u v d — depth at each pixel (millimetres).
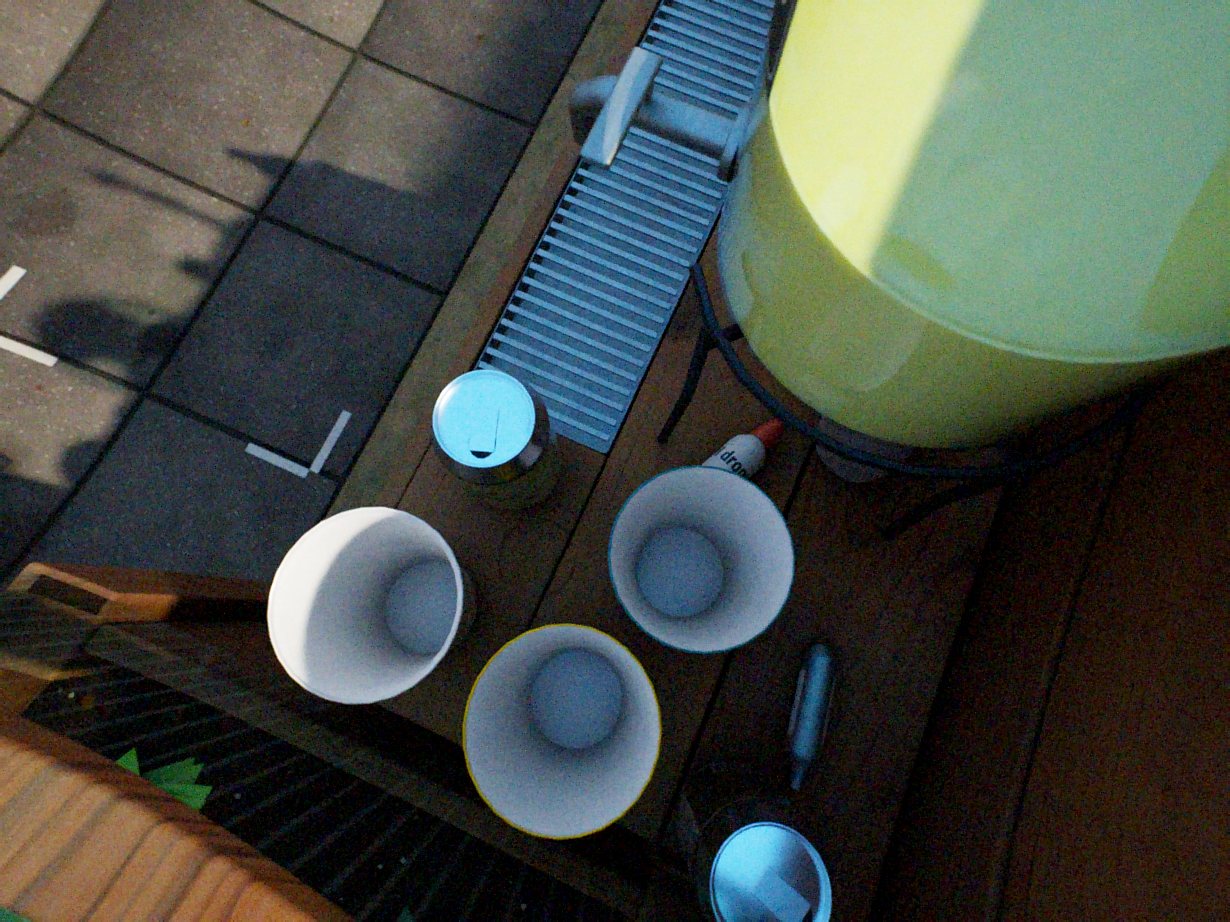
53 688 503
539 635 336
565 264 509
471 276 1384
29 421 1318
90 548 1266
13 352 1347
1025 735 355
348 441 1309
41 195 1419
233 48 1499
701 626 396
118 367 1342
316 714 469
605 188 550
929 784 419
